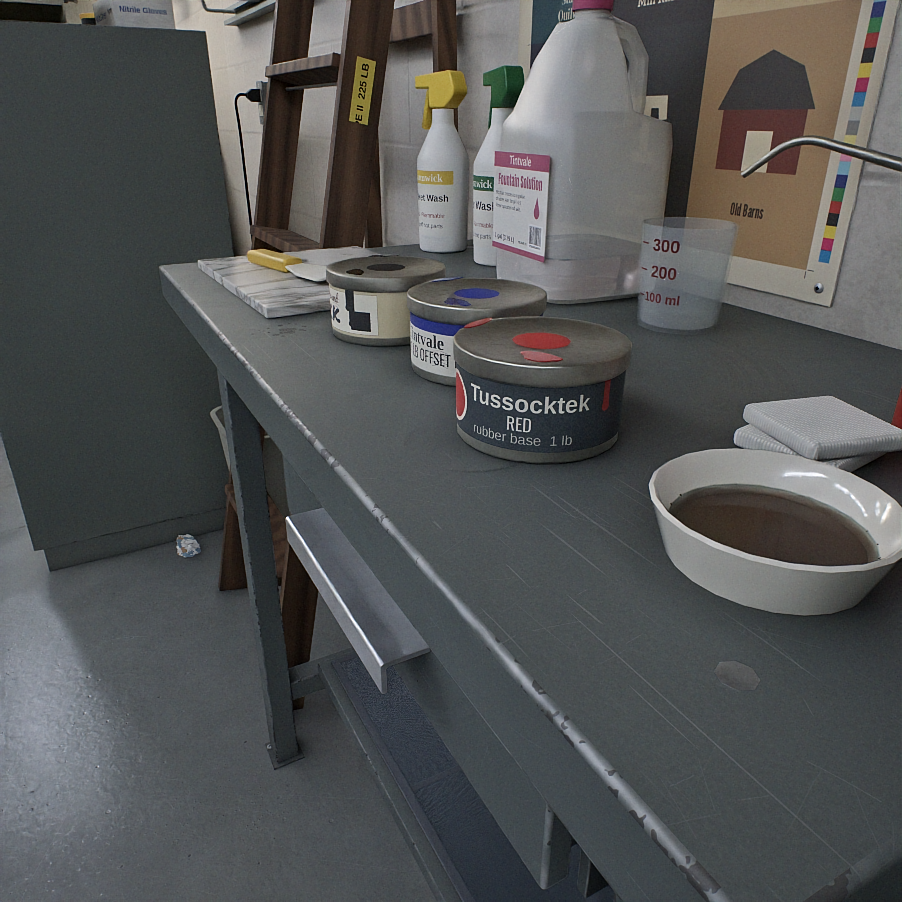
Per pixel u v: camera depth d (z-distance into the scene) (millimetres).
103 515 1834
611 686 253
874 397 517
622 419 478
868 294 647
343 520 418
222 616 1665
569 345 428
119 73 1506
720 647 272
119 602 1712
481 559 326
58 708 1405
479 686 291
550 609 293
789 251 704
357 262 671
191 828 1169
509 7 1023
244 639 1592
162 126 1579
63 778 1257
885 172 613
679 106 787
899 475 404
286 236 1328
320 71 1124
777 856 195
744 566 281
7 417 1644
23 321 1589
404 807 979
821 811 208
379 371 567
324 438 448
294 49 1344
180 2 2895
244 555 1133
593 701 247
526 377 392
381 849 1136
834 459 395
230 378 653
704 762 224
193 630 1620
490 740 392
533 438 408
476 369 408
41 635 1603
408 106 1351
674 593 303
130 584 1778
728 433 457
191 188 1653
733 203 750
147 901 1060
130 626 1632
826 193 659
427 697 470
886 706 245
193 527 1970
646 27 806
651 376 557
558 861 368
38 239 1546
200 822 1179
